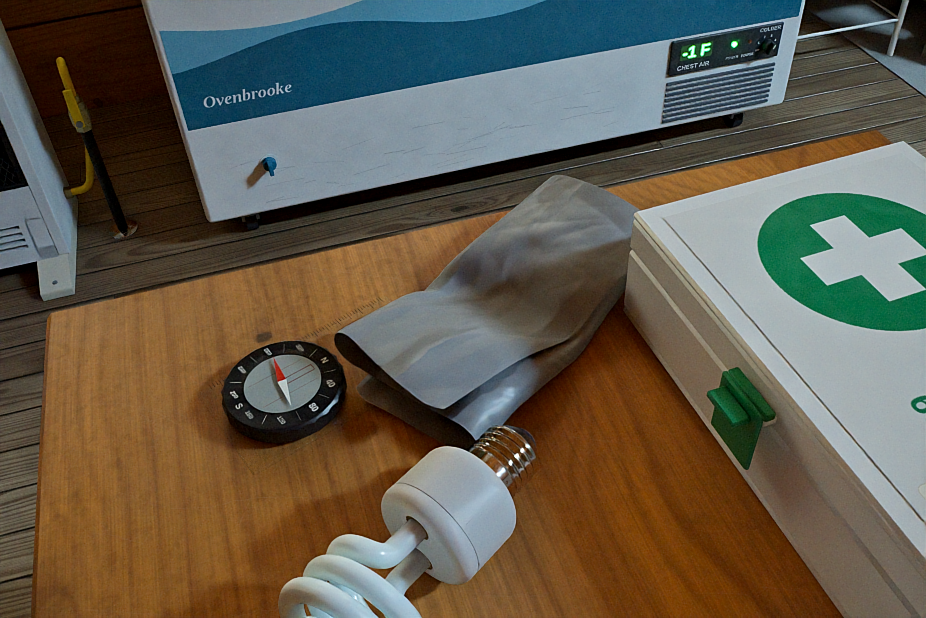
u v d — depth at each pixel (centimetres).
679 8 168.0
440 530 30.5
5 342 158.8
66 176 196.9
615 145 196.6
